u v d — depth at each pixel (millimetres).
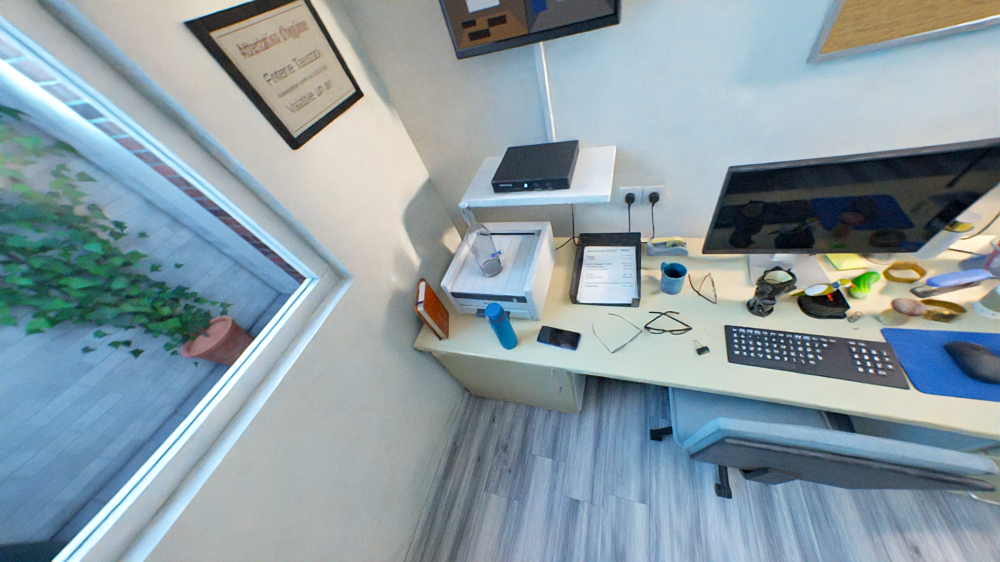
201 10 655
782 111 884
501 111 1069
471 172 1302
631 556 1275
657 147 1039
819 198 859
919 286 957
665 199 1184
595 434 1577
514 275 1143
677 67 859
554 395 1431
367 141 1048
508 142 1154
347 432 1043
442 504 1541
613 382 1717
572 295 1152
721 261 1172
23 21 527
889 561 1142
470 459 1639
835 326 942
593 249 1350
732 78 851
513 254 1214
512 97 1024
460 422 1771
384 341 1177
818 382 862
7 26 525
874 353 863
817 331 944
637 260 1261
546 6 766
